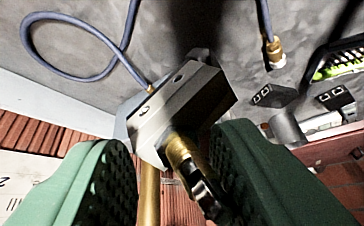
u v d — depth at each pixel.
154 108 0.076
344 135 0.589
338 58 0.246
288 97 0.325
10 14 0.174
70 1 0.169
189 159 0.052
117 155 0.051
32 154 0.245
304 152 0.733
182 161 0.051
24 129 0.253
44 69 0.239
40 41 0.202
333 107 0.380
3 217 0.199
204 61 0.081
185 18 0.195
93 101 0.314
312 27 0.221
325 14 0.207
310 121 0.465
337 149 0.742
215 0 0.181
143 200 0.209
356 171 1.794
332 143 0.648
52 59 0.226
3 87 0.222
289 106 0.401
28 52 0.206
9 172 0.218
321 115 0.450
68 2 0.169
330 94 0.348
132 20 0.185
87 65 0.240
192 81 0.071
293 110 0.421
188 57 0.091
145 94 0.269
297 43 0.241
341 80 0.329
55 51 0.216
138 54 0.232
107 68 0.240
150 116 0.074
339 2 0.195
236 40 0.227
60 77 0.255
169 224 0.420
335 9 0.202
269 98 0.322
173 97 0.072
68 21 0.177
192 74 0.074
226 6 0.187
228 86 0.069
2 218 0.198
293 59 0.268
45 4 0.169
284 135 0.403
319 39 0.239
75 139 0.309
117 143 0.050
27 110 0.235
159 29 0.203
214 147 0.056
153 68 0.257
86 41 0.208
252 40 0.229
